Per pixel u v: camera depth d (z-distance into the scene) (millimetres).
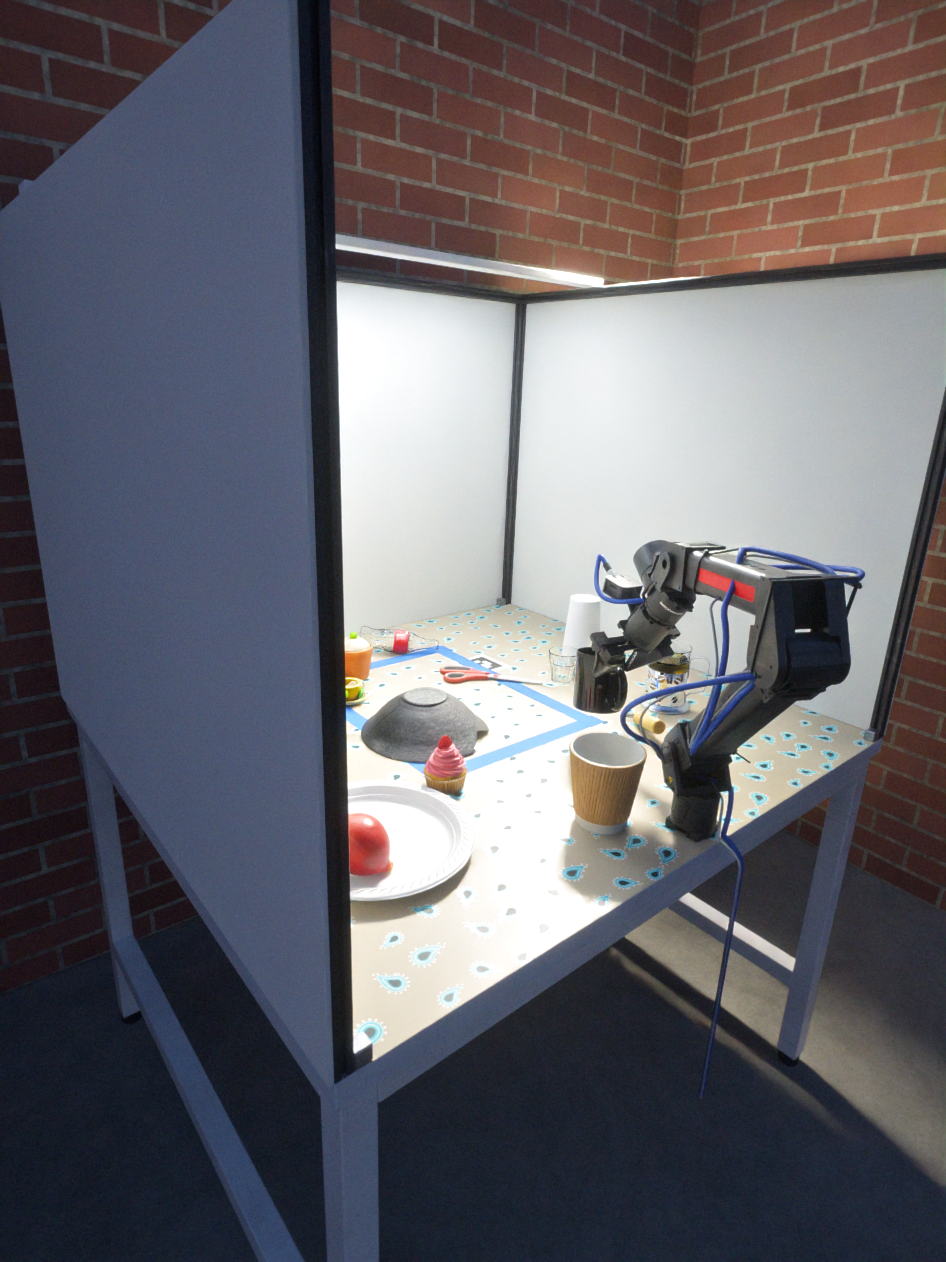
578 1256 1172
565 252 2034
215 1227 1195
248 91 431
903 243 1795
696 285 1402
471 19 1688
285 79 398
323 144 414
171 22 1340
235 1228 1195
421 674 1505
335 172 1592
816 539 1328
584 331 1653
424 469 1732
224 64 448
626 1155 1329
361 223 1657
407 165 1687
